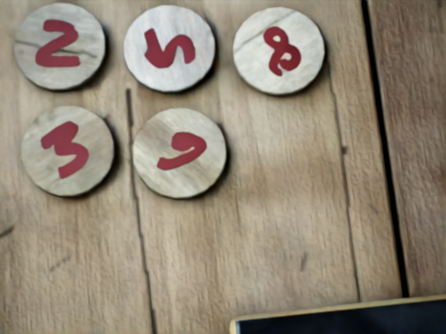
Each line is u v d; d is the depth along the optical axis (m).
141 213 0.414
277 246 0.411
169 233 0.412
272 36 0.424
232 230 0.412
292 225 0.413
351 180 0.417
